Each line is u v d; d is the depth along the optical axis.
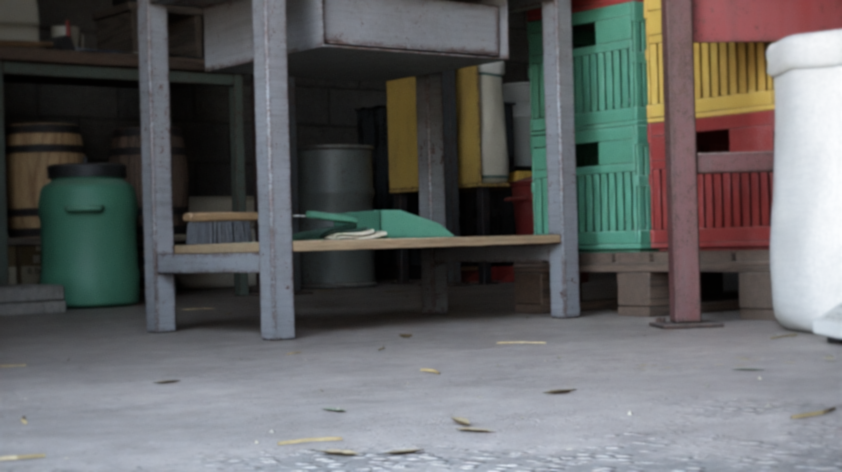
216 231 3.255
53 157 5.123
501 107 6.224
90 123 6.800
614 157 3.396
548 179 3.324
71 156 5.169
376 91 7.841
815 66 2.543
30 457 1.286
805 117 2.568
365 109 7.535
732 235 3.129
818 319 2.371
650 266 3.261
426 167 3.668
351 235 3.120
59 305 4.422
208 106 7.192
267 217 2.821
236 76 5.514
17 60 4.964
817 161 2.538
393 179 6.527
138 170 5.373
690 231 2.863
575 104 3.503
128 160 5.383
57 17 6.710
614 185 3.402
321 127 7.612
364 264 6.172
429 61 3.240
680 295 2.861
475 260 3.536
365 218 3.321
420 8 3.127
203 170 7.168
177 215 5.445
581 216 3.487
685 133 2.863
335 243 2.910
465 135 6.134
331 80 7.653
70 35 5.372
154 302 3.183
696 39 2.904
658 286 3.285
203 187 7.165
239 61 3.193
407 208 7.267
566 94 3.307
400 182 6.488
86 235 4.669
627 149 3.363
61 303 4.426
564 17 3.308
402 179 6.476
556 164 3.302
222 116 7.240
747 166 2.879
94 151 6.809
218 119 7.226
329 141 7.637
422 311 3.692
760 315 3.027
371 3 3.046
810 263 2.549
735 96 3.117
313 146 6.103
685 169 2.863
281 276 2.823
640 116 3.347
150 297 3.196
